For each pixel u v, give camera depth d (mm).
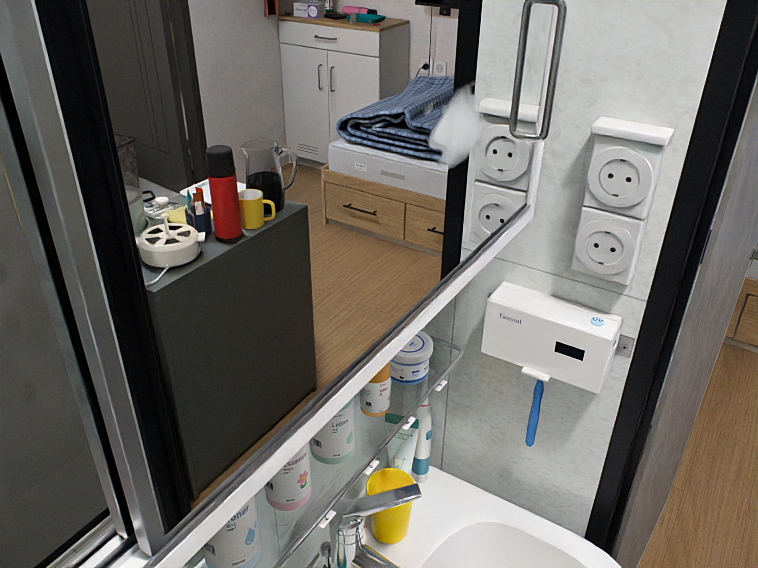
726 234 869
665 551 1863
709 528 1932
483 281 893
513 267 857
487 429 1011
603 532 969
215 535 559
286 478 629
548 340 809
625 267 738
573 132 736
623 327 808
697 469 2128
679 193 699
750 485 2073
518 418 967
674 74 654
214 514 348
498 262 866
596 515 962
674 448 1450
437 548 929
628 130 670
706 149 666
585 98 712
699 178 681
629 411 853
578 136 734
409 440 935
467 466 1073
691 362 1074
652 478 1193
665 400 923
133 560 321
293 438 396
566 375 817
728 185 756
